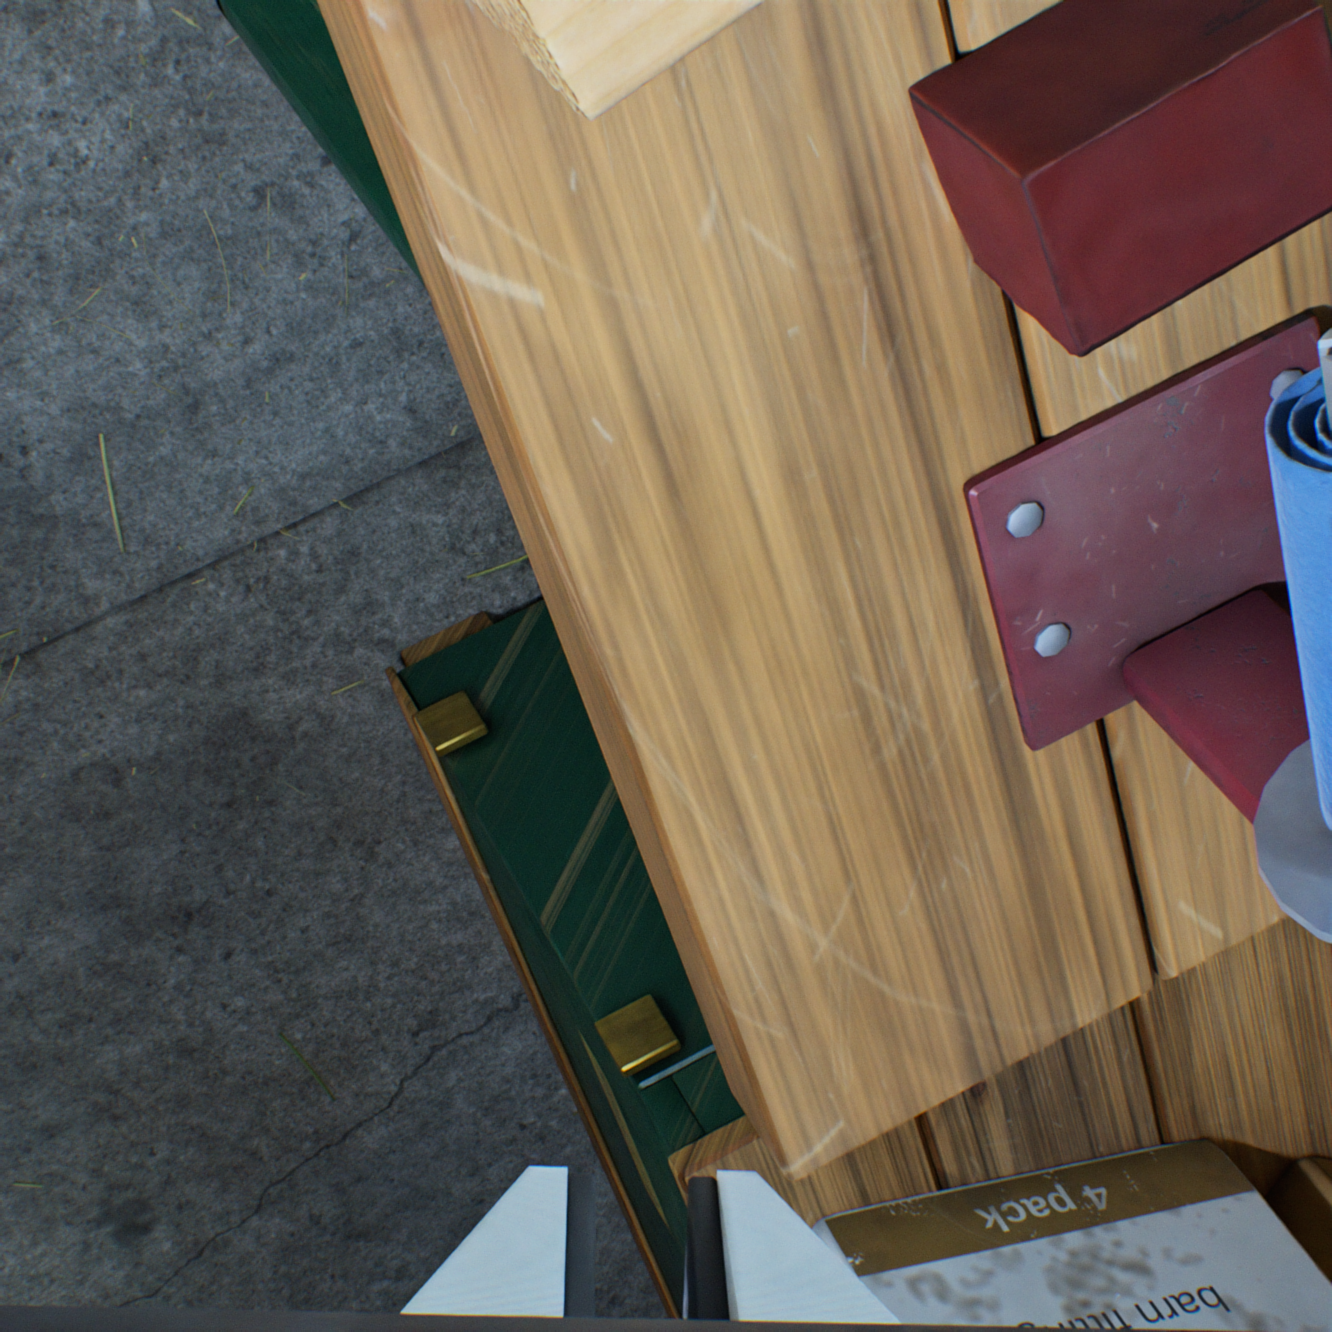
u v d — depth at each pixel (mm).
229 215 1564
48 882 1759
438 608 1767
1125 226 591
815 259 627
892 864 741
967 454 676
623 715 676
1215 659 713
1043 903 773
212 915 1825
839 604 685
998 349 662
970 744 729
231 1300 2022
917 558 687
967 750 730
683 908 725
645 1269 2186
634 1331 94
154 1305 1993
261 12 1343
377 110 582
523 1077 2019
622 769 710
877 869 740
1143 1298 1420
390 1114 1986
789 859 725
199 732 1744
